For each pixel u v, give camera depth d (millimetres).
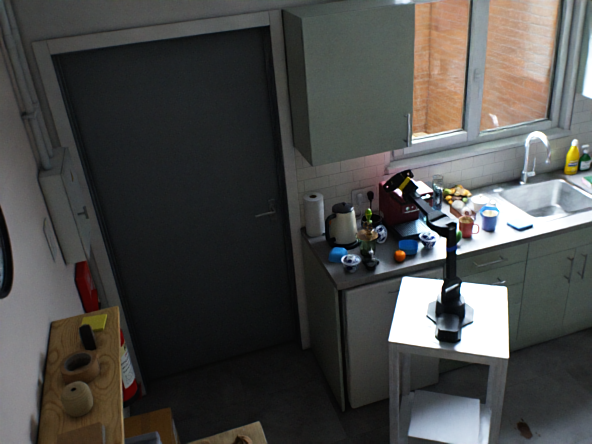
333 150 2784
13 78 2144
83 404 1518
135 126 2859
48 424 1516
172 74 2804
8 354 1408
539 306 3361
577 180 3555
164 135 2923
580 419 3065
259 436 2048
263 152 3132
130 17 2547
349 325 2919
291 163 3089
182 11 2602
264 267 3469
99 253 2978
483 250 2973
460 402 2917
